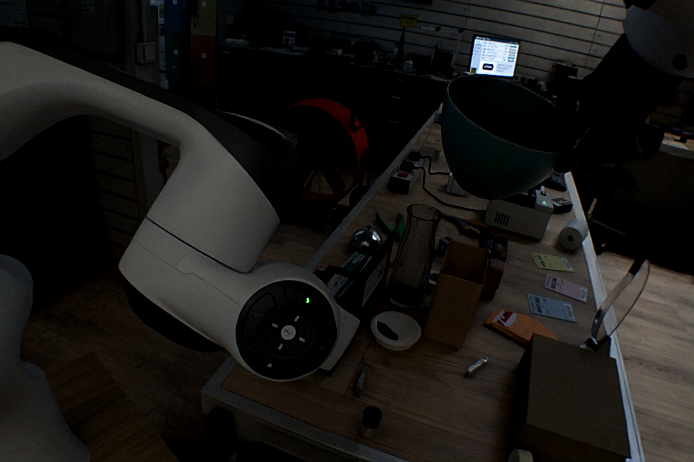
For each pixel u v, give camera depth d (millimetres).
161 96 311
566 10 3057
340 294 762
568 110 493
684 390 1845
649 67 362
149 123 313
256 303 283
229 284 293
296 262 2437
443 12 3401
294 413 647
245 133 316
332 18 3728
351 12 3648
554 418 584
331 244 1075
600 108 438
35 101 281
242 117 335
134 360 1701
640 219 3540
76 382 834
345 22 3717
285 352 290
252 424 651
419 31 3530
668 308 2422
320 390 691
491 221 1238
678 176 3269
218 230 313
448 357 784
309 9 3758
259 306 283
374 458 595
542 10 3120
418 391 709
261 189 323
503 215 1217
